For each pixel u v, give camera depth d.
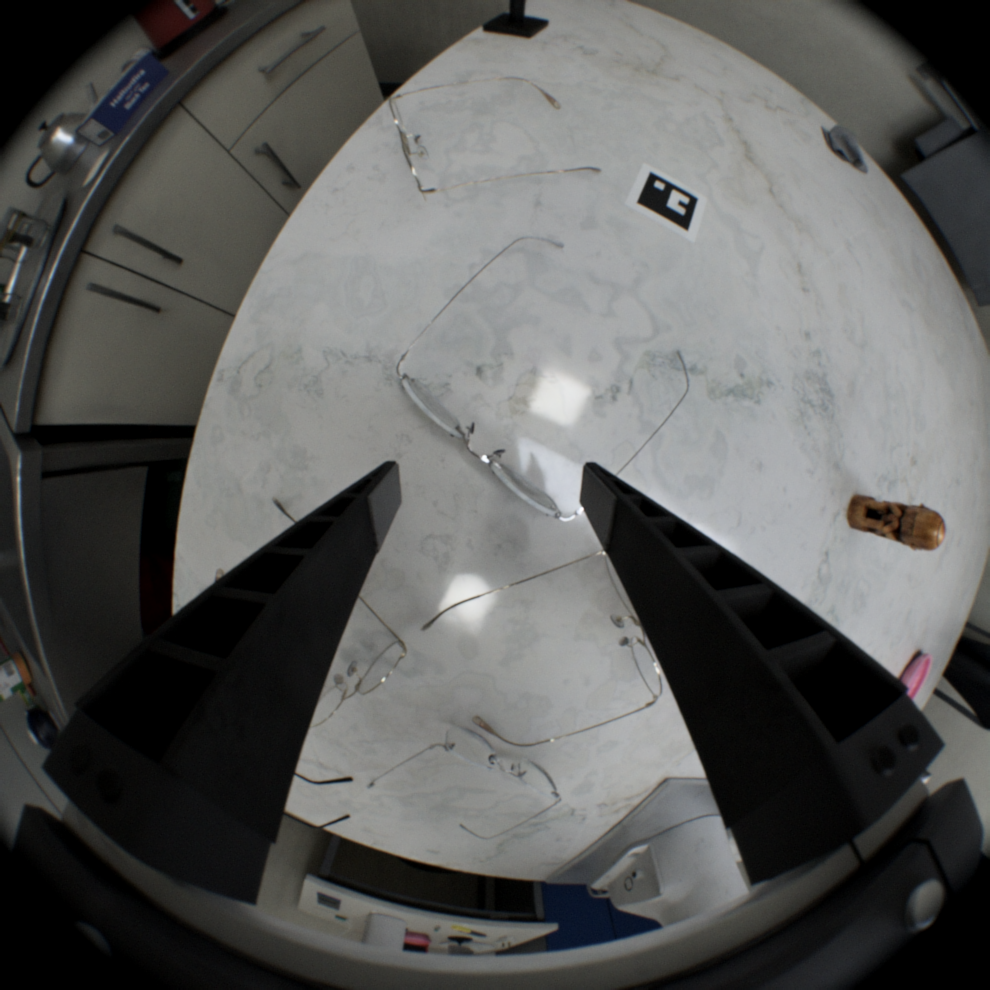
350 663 0.246
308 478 0.226
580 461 0.228
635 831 0.278
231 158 0.314
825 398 0.224
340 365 0.216
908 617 0.266
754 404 0.224
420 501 0.230
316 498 0.228
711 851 0.228
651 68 0.169
